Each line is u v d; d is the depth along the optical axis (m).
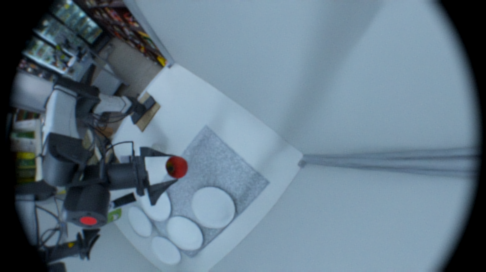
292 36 0.123
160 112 0.527
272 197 0.481
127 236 0.413
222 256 0.429
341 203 0.199
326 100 0.180
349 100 0.141
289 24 0.109
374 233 0.095
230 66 0.297
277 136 0.520
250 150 0.509
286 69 0.188
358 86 0.112
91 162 0.737
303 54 0.138
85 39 1.101
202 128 0.515
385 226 0.086
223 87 0.473
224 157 0.499
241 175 0.489
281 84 0.234
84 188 0.081
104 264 0.198
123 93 1.492
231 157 0.499
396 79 0.064
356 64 0.093
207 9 0.146
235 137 0.516
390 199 0.103
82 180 0.090
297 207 0.333
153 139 0.507
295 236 0.244
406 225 0.059
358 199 0.165
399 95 0.071
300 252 0.191
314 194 0.306
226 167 0.493
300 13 0.088
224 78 0.389
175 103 0.535
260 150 0.510
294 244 0.225
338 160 0.268
